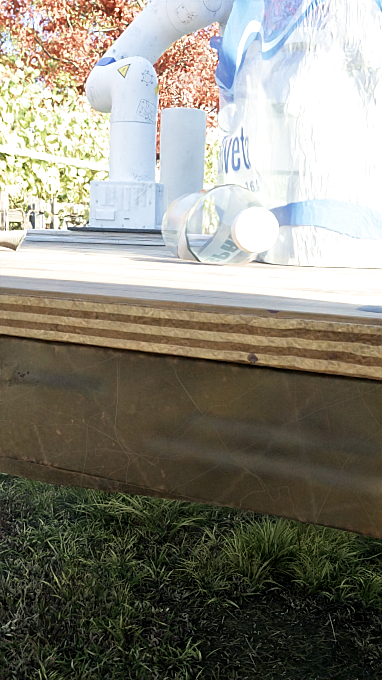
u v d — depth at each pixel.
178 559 1.237
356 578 1.175
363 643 0.995
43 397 0.255
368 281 0.360
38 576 1.141
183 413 0.230
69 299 0.240
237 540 1.313
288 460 0.216
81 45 19.350
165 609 1.060
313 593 1.123
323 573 1.111
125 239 1.086
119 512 1.366
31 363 0.255
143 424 0.237
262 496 0.221
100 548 1.262
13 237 0.610
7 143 5.470
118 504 1.377
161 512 1.396
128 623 1.009
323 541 1.276
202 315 0.219
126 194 1.067
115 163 1.107
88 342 0.239
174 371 0.229
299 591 1.118
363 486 0.206
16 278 0.296
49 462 0.258
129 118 1.086
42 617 1.033
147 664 0.930
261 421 0.218
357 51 0.655
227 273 0.388
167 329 0.225
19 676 0.895
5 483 1.534
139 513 1.349
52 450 0.256
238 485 0.224
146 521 1.349
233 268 0.448
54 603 1.067
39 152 6.171
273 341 0.209
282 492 0.218
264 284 0.311
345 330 0.199
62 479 0.674
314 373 0.209
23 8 22.198
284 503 0.218
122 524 1.367
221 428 0.224
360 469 0.206
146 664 0.928
